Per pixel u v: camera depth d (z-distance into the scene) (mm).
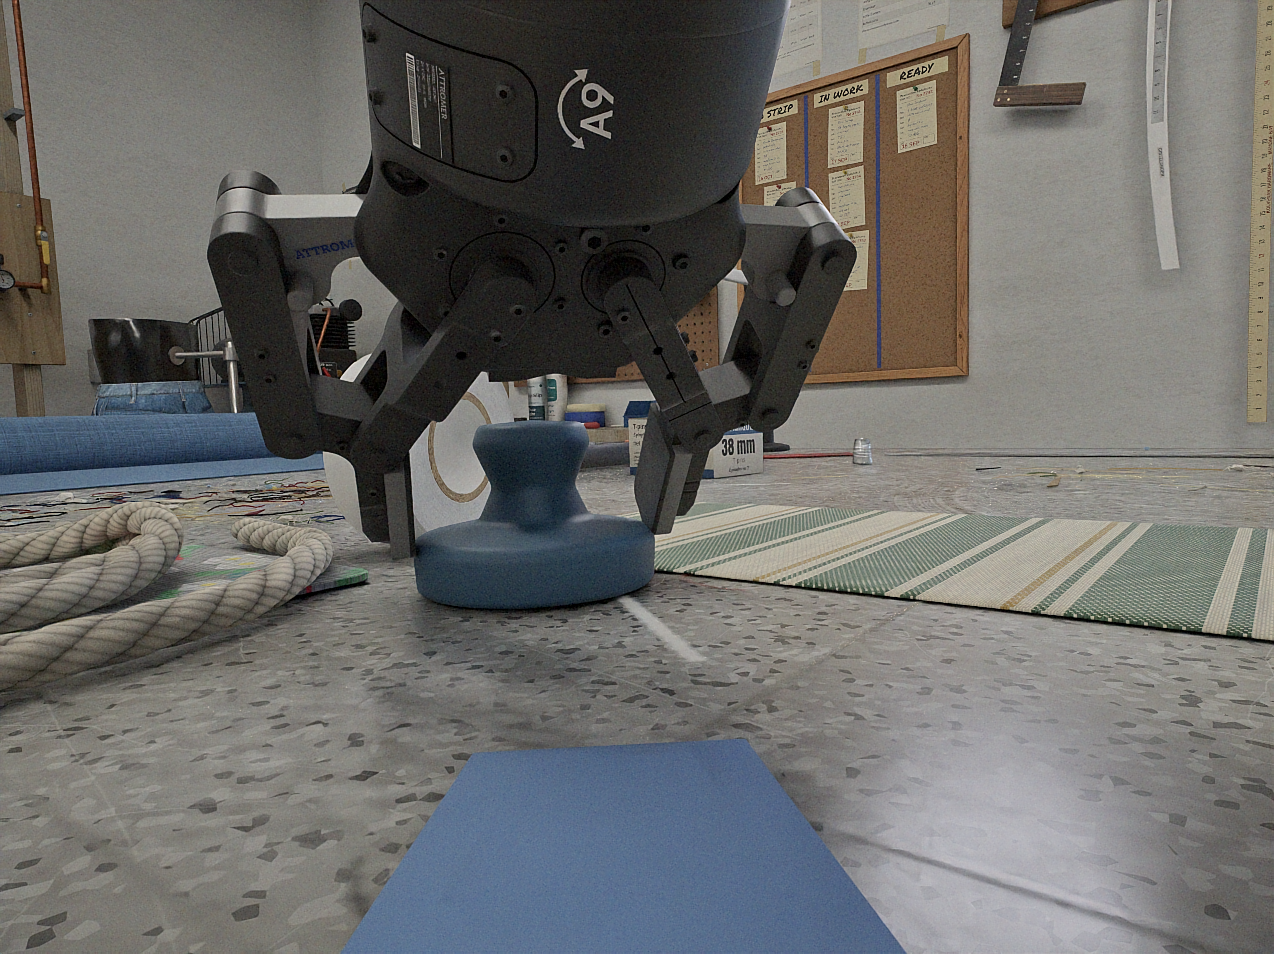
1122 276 1728
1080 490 472
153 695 166
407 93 136
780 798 104
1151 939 82
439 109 133
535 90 126
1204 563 253
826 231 191
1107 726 135
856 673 164
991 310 1885
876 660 172
